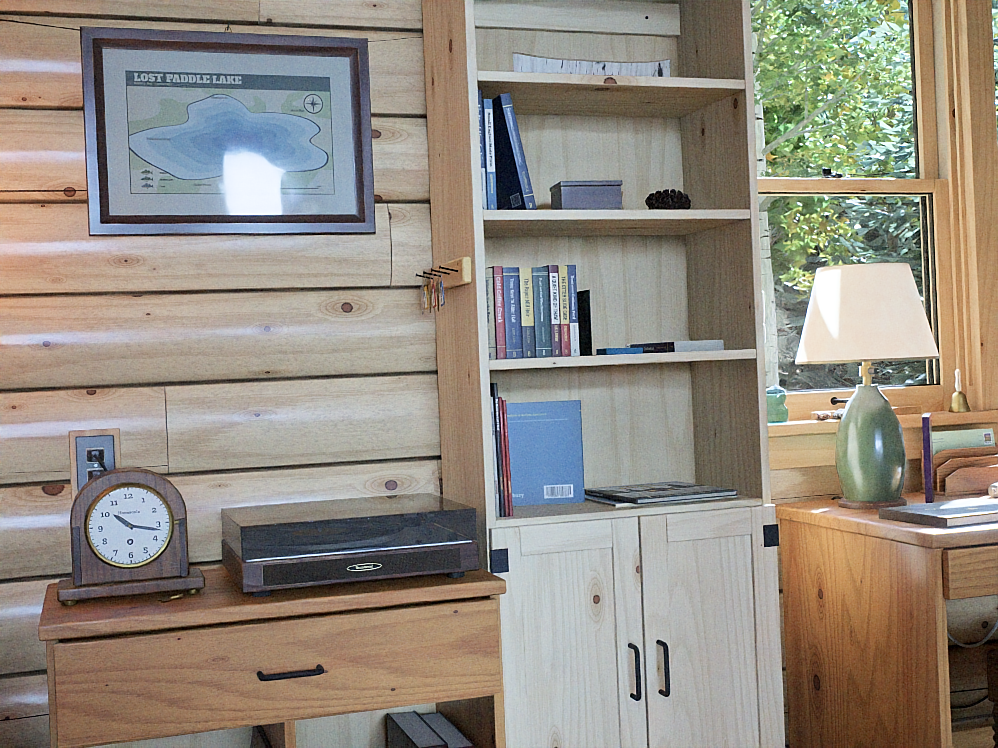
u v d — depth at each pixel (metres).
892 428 2.658
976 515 2.359
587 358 2.392
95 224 2.389
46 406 2.387
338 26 2.585
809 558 2.693
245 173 2.487
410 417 2.598
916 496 2.850
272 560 2.074
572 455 2.564
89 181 2.386
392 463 2.605
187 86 2.453
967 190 3.047
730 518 2.458
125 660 1.950
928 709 2.325
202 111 2.462
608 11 2.707
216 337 2.474
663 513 2.429
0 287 2.368
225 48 2.470
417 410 2.604
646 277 2.749
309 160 2.527
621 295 2.730
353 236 2.565
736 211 2.494
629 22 2.722
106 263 2.416
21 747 2.364
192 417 2.463
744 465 2.569
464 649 2.121
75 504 2.091
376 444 2.584
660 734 2.406
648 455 2.747
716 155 2.628
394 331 2.586
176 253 2.455
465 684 2.121
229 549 2.236
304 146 2.524
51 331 2.380
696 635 2.440
